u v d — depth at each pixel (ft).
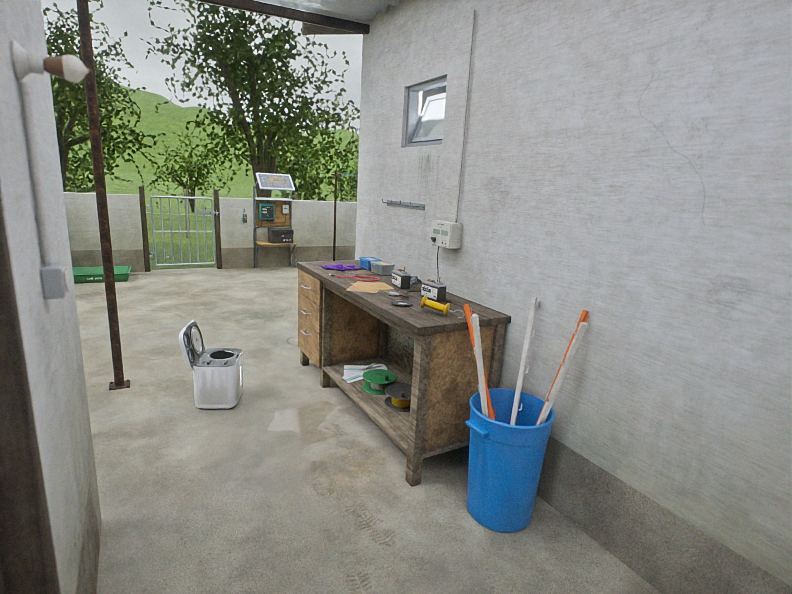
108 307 10.095
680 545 5.566
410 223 10.425
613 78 5.883
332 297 10.733
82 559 4.622
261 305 18.009
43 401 3.464
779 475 4.635
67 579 3.803
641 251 5.726
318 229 26.840
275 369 12.024
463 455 8.605
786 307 4.485
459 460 8.440
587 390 6.576
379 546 6.328
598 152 6.147
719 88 4.850
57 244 4.696
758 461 4.787
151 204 22.348
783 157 4.420
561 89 6.590
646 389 5.800
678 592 5.630
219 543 6.227
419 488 7.593
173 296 18.613
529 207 7.280
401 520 6.843
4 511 3.075
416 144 10.151
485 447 6.487
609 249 6.109
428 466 8.206
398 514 6.965
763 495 4.770
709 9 4.878
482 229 8.296
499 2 7.524
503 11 7.462
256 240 25.055
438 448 7.786
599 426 6.444
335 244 26.409
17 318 2.909
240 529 6.495
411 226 10.397
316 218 26.622
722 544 5.151
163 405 9.840
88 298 17.649
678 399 5.460
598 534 6.590
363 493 7.394
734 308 4.877
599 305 6.303
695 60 5.032
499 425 6.227
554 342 7.038
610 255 6.103
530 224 7.288
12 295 2.838
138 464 7.811
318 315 10.742
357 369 10.842
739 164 4.742
